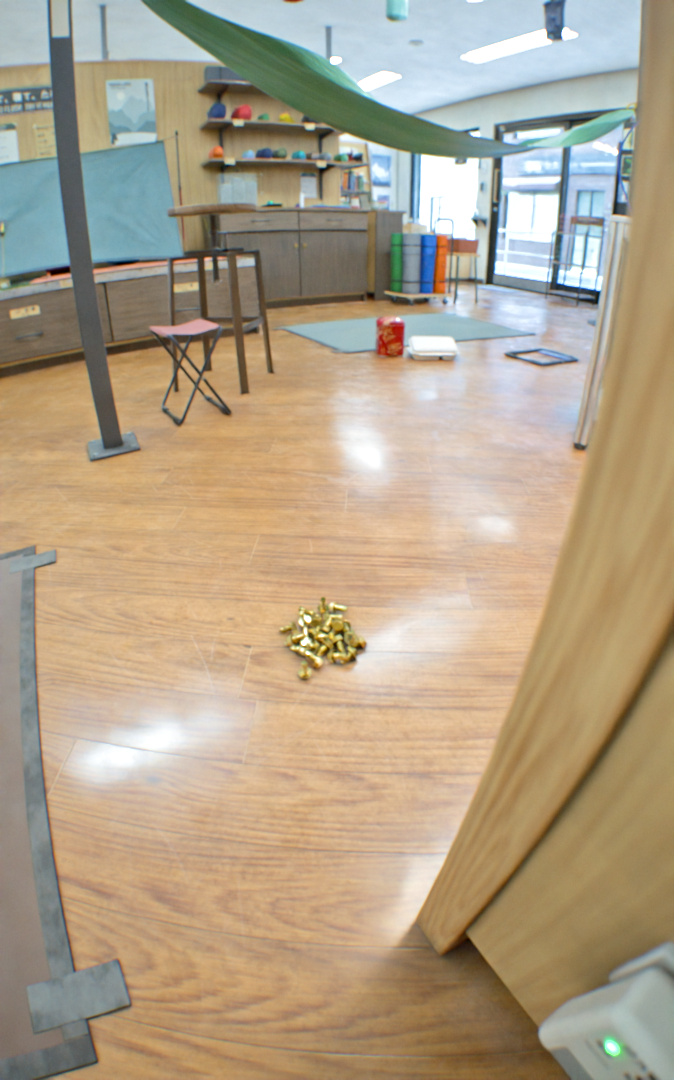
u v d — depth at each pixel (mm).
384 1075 264
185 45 3418
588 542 145
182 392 1851
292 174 3736
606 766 160
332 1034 296
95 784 511
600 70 3583
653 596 126
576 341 2829
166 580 862
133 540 972
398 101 5507
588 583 148
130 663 687
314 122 3347
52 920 361
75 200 1024
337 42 3574
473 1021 299
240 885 420
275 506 1088
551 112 4312
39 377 2208
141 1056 267
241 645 727
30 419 1657
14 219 2491
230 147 3402
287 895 413
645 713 141
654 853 142
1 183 2438
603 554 140
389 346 2267
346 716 615
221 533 995
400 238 3741
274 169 3648
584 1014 136
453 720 603
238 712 619
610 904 165
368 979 339
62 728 577
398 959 355
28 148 2723
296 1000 323
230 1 2683
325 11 2934
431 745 572
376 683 663
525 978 239
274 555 929
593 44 3043
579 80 3872
